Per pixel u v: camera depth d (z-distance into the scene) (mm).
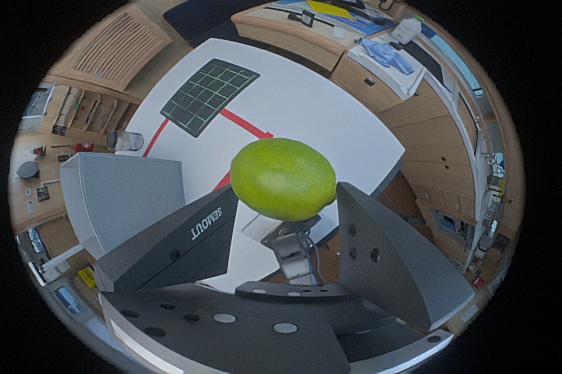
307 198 66
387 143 340
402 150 338
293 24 193
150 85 560
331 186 70
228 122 365
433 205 802
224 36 398
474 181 239
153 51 272
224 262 78
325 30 191
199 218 60
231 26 362
